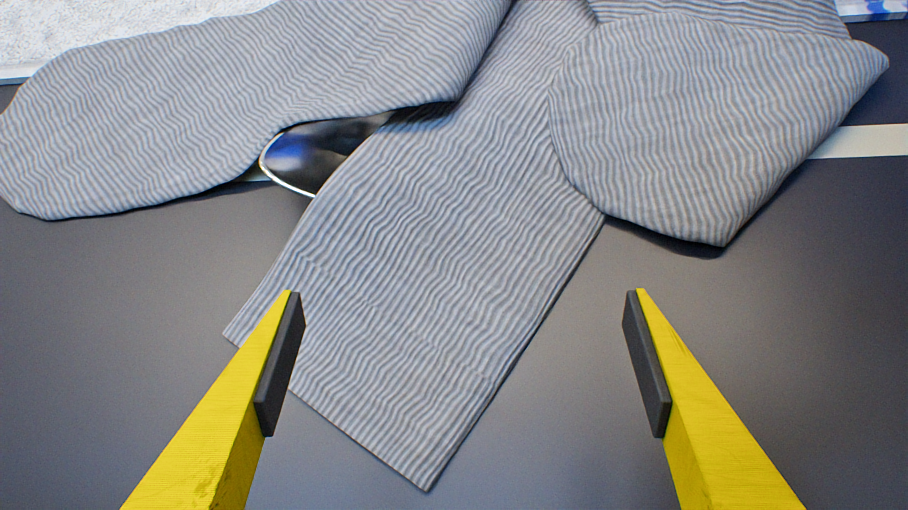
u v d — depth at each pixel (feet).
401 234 0.694
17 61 0.913
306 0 0.843
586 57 0.740
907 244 0.658
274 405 0.413
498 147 0.723
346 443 0.634
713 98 0.715
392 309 0.675
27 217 0.803
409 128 0.743
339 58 0.803
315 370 0.659
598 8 0.783
